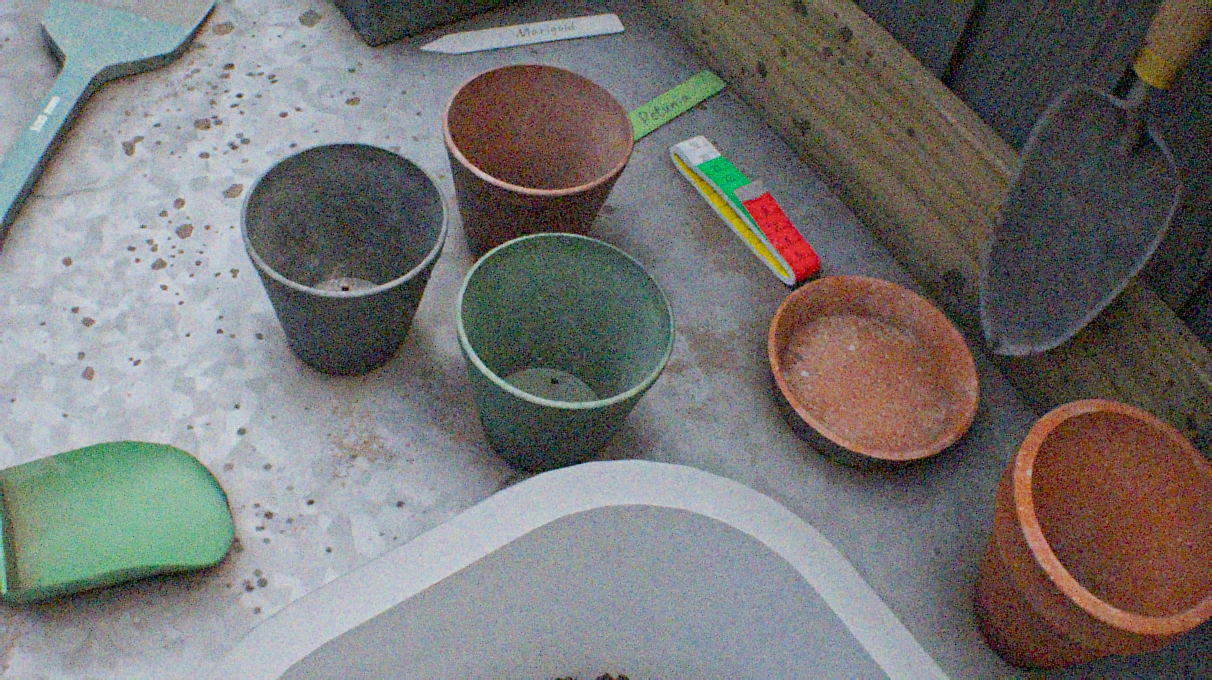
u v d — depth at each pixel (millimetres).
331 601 360
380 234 553
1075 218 497
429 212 523
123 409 512
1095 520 507
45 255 556
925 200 608
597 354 542
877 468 550
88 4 653
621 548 411
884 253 644
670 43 727
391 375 547
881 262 640
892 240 642
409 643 381
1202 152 521
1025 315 540
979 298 601
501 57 694
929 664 377
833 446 540
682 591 423
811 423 538
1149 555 484
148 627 452
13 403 503
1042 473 487
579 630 436
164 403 517
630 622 436
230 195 598
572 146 597
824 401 570
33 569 448
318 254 556
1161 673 508
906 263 639
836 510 539
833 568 394
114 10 653
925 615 512
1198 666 513
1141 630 408
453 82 675
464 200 553
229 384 529
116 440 501
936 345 593
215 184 601
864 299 602
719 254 624
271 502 497
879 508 543
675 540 409
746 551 402
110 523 470
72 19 641
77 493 474
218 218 587
